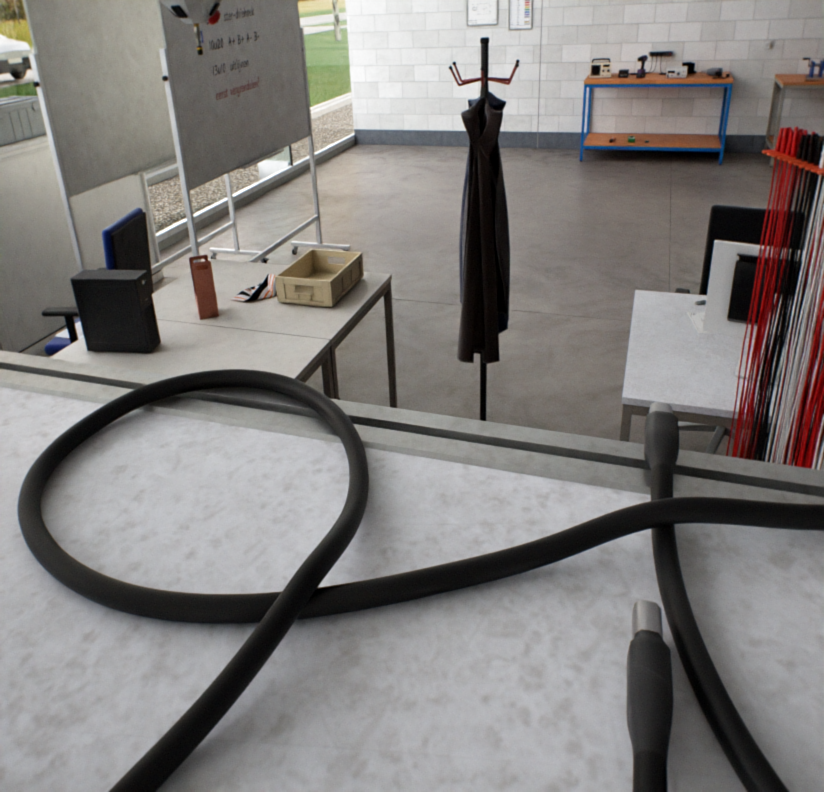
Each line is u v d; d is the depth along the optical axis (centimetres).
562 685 18.1
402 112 1063.7
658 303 319.3
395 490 25.5
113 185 558.1
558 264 604.4
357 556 22.6
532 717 17.4
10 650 20.0
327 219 754.6
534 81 985.4
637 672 16.8
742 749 15.6
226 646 19.7
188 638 20.0
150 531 24.1
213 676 18.9
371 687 18.4
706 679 17.2
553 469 25.9
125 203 572.7
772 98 894.8
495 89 1006.7
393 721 17.5
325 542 21.0
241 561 22.6
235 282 367.5
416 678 18.5
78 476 27.1
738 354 273.8
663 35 912.5
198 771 16.6
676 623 18.8
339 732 17.3
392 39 1027.3
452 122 1044.7
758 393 170.5
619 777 16.0
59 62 432.6
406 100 1054.7
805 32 861.6
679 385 255.5
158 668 19.2
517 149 1018.7
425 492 25.3
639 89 945.8
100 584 20.9
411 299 552.4
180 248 691.2
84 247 535.3
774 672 18.2
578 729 17.1
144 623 20.6
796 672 18.2
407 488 25.5
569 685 18.1
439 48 1010.4
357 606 20.3
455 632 19.8
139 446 28.7
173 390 31.6
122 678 19.0
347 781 16.2
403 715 17.6
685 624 18.6
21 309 483.2
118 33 476.8
